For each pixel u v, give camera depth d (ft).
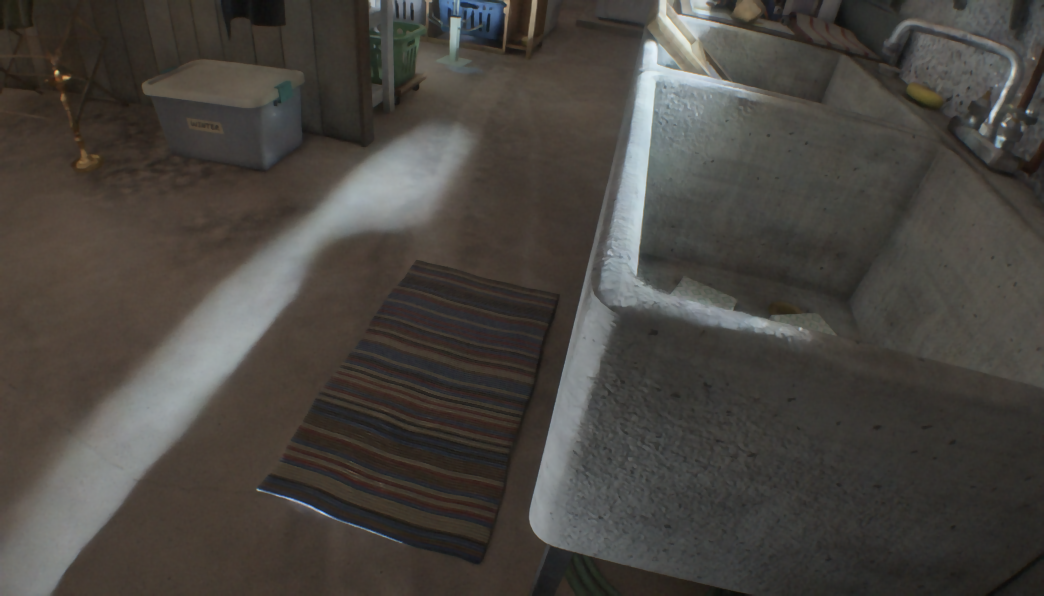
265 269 5.379
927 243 2.378
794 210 2.793
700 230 3.005
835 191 2.669
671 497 1.494
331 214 6.313
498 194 7.163
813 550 1.513
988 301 1.879
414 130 8.504
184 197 6.268
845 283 2.985
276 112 6.747
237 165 6.948
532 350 4.868
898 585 1.548
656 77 2.540
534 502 1.826
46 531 3.026
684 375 1.185
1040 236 1.764
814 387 1.117
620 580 3.360
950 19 3.333
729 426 1.255
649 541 1.678
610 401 1.297
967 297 2.013
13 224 5.480
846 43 4.270
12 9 6.133
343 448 3.865
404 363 4.584
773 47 4.001
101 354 4.243
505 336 4.979
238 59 7.405
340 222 6.201
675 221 3.007
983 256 1.958
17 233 5.361
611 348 1.191
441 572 3.277
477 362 4.692
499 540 3.488
